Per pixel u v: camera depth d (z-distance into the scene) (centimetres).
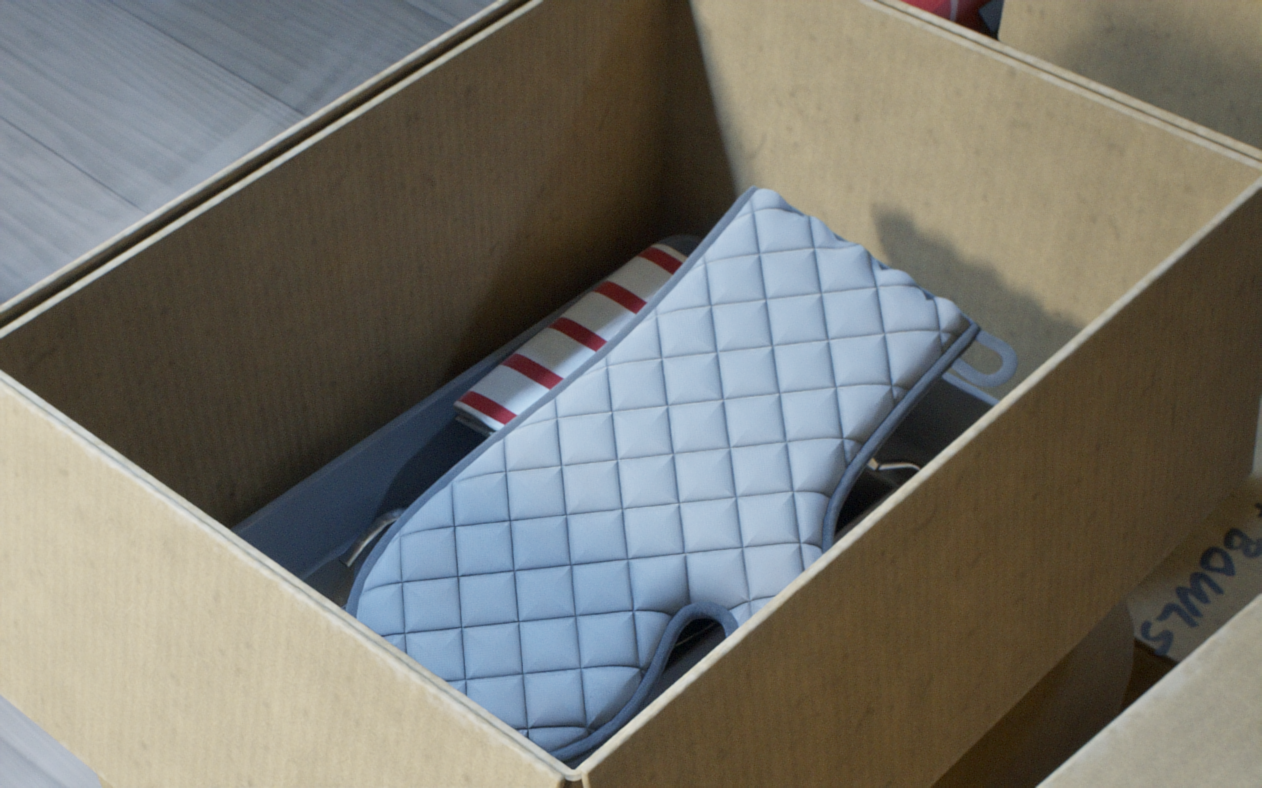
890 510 68.0
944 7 125.8
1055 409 73.4
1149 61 115.2
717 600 83.5
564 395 87.3
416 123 88.6
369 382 96.1
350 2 186.8
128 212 168.2
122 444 85.8
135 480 71.6
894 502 68.2
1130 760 52.9
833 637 68.8
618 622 82.7
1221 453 85.7
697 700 64.3
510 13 90.5
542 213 99.0
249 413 90.8
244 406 90.3
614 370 87.1
